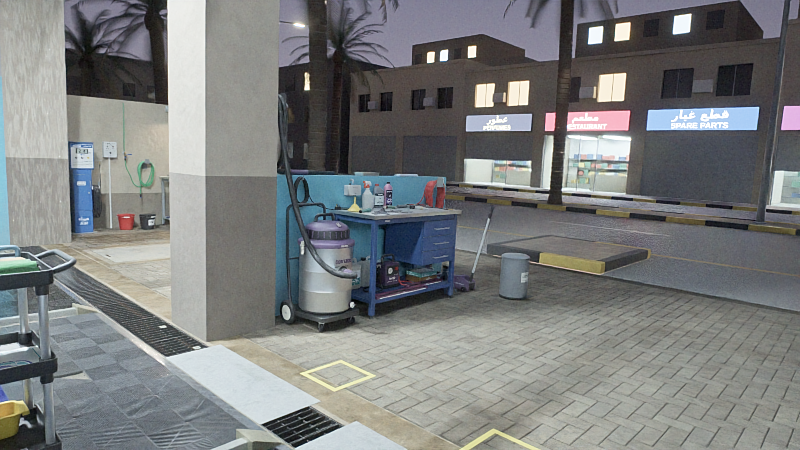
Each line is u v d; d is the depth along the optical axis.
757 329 4.593
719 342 4.194
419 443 2.501
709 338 4.287
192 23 3.552
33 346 2.117
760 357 3.878
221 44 3.528
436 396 3.018
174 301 4.054
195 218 3.704
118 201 8.946
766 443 2.619
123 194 8.992
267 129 3.869
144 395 2.822
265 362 3.401
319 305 4.032
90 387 2.890
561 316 4.755
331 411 2.781
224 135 3.625
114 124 8.750
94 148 8.572
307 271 4.029
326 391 3.018
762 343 4.212
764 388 3.307
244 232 3.833
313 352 3.617
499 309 4.904
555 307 5.056
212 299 3.709
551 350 3.874
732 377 3.476
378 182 5.099
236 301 3.853
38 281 1.837
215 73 3.522
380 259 5.067
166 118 9.370
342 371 3.315
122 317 4.203
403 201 5.397
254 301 3.966
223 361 3.376
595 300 5.389
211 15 3.452
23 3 6.594
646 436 2.652
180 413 2.652
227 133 3.640
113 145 8.693
